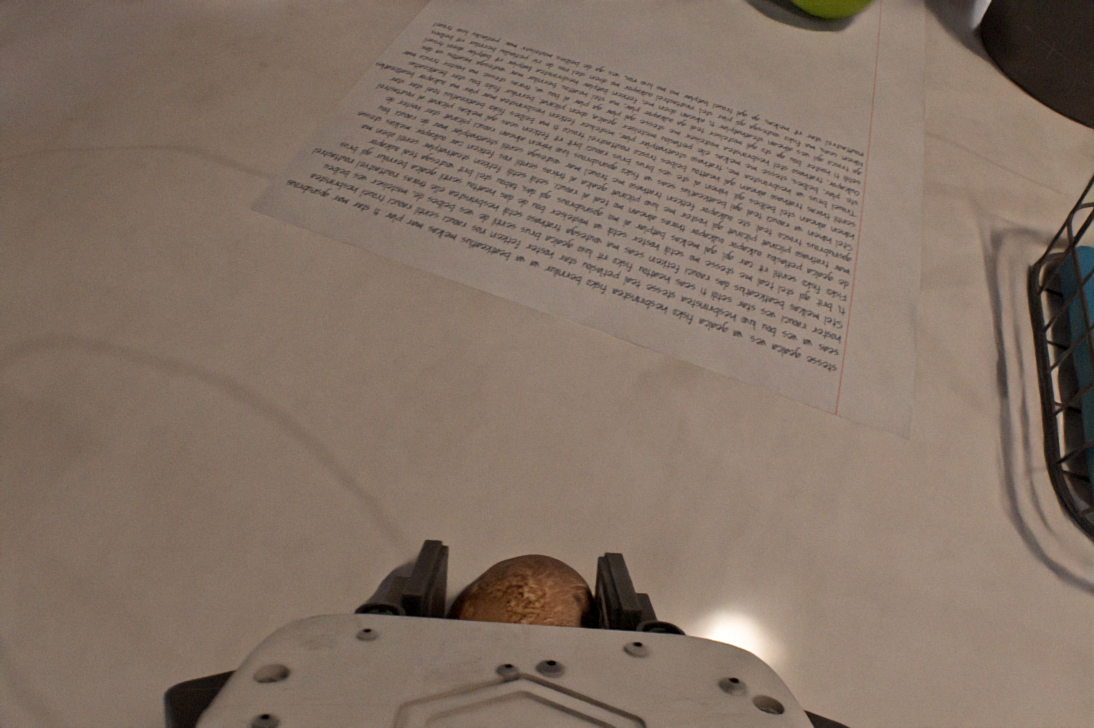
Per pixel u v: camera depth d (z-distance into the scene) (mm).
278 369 248
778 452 247
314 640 113
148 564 207
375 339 258
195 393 240
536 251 286
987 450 255
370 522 221
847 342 276
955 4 438
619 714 100
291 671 104
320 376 248
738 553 226
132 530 212
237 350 250
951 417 261
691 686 109
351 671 105
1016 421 263
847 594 222
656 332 270
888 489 243
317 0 371
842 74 375
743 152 331
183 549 211
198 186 291
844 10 378
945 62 396
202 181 293
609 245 291
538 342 263
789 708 106
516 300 272
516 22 372
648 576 220
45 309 252
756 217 308
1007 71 394
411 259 279
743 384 261
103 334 249
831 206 317
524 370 256
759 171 324
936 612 220
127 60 334
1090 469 244
